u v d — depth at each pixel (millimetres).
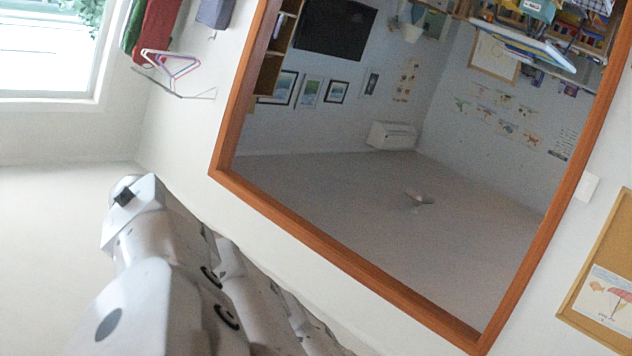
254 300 76
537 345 1917
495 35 3478
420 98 6517
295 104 4735
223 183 3022
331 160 5220
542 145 5886
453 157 6659
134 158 3624
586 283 1776
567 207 1835
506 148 6189
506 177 6209
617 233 1696
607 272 1721
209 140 3105
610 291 1712
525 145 6025
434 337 2225
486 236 4528
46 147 3038
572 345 1819
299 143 5069
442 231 4287
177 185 3336
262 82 4072
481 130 6389
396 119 6291
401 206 4564
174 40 3301
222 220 3068
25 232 2283
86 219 2629
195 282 53
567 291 1838
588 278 1771
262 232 2862
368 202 4386
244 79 2897
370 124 5891
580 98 5536
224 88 3000
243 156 4474
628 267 1667
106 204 2866
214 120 3068
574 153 1798
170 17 3034
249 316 72
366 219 4001
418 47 5921
